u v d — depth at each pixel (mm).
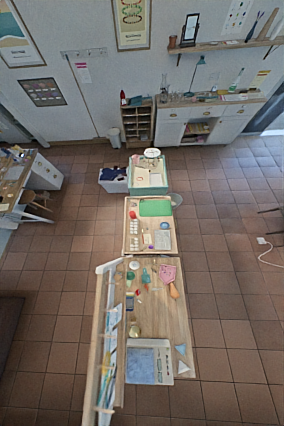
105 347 596
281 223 1882
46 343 1466
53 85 1829
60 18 1303
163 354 759
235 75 1736
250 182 2202
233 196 2110
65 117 2287
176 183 2279
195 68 1625
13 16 1285
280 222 1889
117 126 2458
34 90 1886
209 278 1643
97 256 1834
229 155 2480
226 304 1522
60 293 1667
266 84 1833
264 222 1902
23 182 1540
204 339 1405
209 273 1667
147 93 1936
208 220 1963
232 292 1568
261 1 1216
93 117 2288
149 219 1124
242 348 1359
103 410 407
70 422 1216
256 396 1218
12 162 1644
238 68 1669
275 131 2677
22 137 2777
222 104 1775
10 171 1593
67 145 2867
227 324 1446
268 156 2419
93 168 2537
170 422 1184
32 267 1821
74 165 2600
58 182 2218
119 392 618
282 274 1616
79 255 1854
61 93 1921
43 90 1886
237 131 2200
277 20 1317
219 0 1210
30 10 1259
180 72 1705
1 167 1641
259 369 1289
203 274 1665
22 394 1309
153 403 1236
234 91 1856
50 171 2031
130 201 1210
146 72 1704
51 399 1284
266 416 1166
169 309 902
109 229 1992
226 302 1530
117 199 2210
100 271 526
